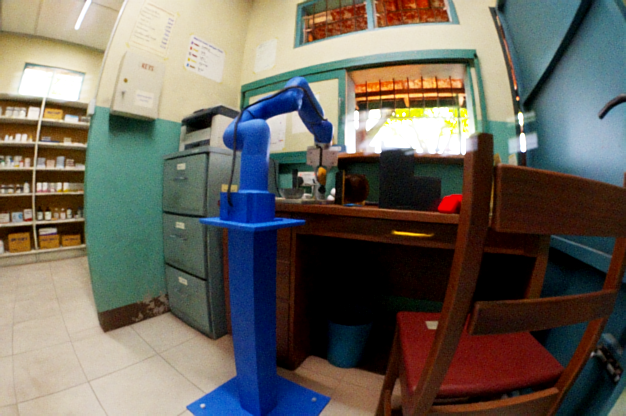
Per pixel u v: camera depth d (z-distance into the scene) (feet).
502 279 2.706
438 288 3.760
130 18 2.924
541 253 1.613
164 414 1.952
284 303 3.086
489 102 3.229
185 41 4.223
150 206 4.188
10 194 4.186
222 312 3.978
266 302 2.187
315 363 3.415
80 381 1.874
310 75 4.822
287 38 5.183
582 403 0.596
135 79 3.266
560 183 0.586
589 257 1.098
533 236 1.662
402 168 2.461
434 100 10.726
